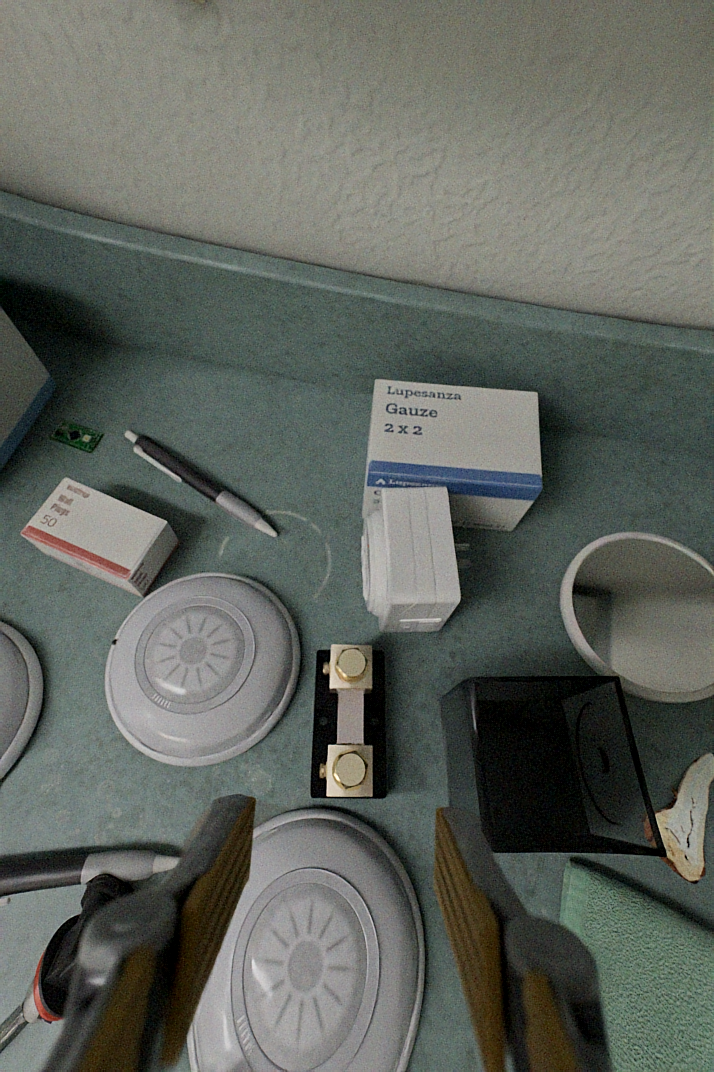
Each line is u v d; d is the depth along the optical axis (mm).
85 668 364
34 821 330
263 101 303
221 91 305
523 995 118
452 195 323
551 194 313
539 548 411
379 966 283
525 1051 121
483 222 333
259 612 355
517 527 417
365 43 275
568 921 315
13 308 460
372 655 359
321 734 339
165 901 130
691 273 340
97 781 338
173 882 139
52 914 315
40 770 340
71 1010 120
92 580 387
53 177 372
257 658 340
